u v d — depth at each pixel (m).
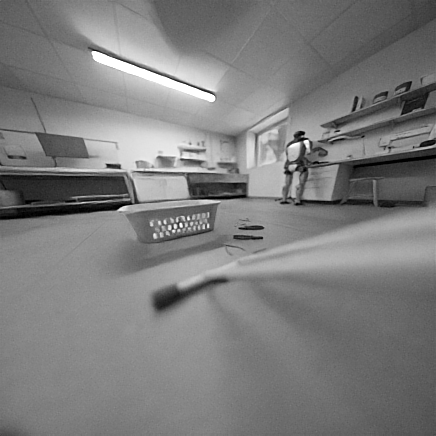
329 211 1.333
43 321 0.282
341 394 0.167
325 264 0.095
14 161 1.947
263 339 0.232
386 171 1.644
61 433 0.148
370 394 0.166
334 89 1.868
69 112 2.097
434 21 1.221
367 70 1.596
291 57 1.527
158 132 2.776
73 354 0.221
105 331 0.256
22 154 1.966
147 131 2.675
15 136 1.898
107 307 0.310
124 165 2.621
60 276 0.438
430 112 1.301
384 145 1.401
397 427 0.143
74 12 1.078
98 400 0.171
